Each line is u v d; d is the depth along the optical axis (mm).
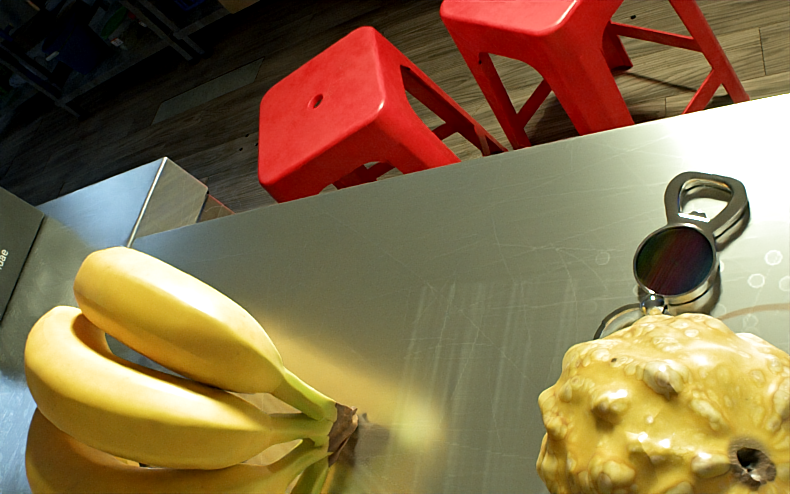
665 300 205
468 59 1060
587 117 950
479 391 234
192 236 398
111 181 516
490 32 935
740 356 137
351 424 253
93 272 247
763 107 221
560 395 154
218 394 222
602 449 134
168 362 223
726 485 120
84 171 2848
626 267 224
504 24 903
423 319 265
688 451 123
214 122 2303
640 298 216
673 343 143
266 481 225
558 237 247
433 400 244
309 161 1021
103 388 216
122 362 231
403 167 1044
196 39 2566
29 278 525
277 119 1131
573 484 141
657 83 1280
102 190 518
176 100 2619
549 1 875
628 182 240
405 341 265
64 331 262
